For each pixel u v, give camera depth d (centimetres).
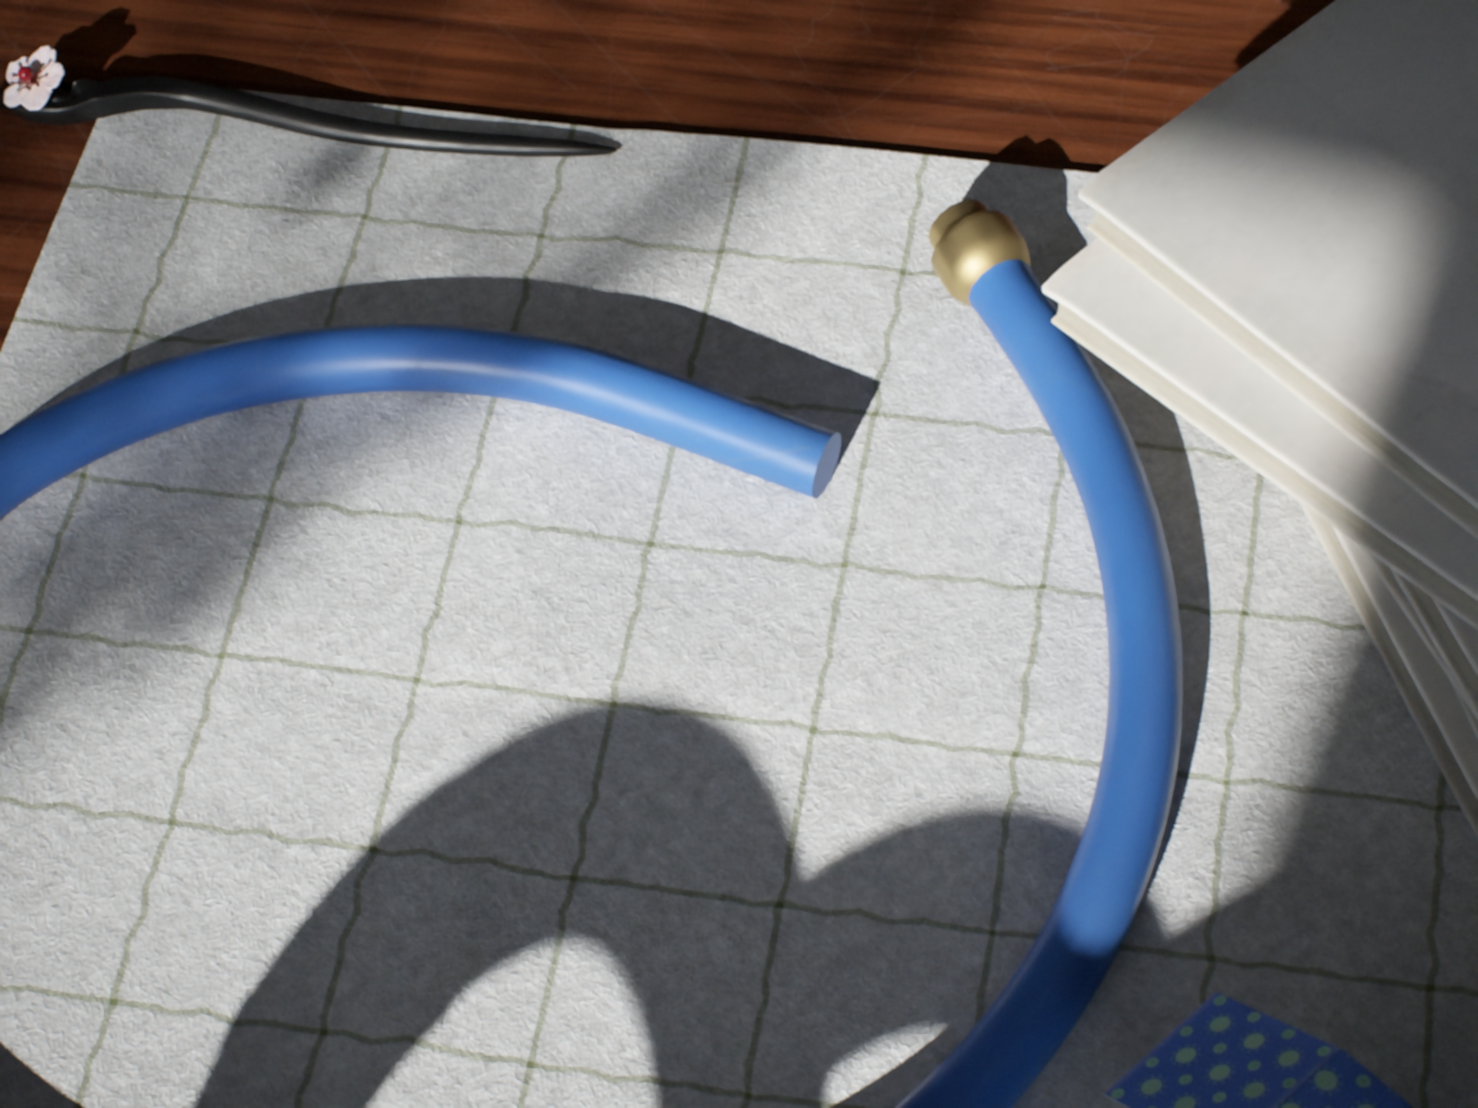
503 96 101.0
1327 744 86.0
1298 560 89.5
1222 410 80.8
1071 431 90.2
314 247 97.2
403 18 103.1
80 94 100.4
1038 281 93.3
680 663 88.1
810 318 95.0
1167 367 81.9
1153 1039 81.3
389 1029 82.0
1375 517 77.9
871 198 97.6
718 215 97.4
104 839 85.7
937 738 86.5
